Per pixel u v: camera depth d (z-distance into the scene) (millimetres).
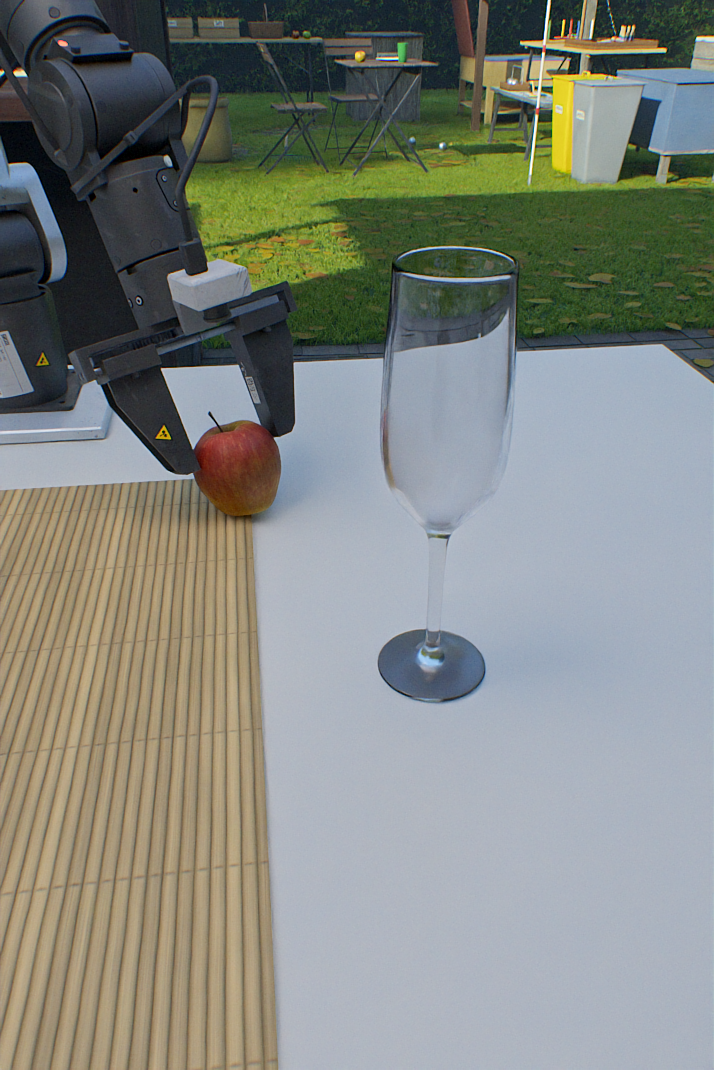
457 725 420
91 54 489
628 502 609
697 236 4485
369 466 658
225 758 397
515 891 342
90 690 436
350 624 489
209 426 721
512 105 9183
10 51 2528
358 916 333
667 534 572
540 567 539
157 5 2365
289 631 483
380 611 499
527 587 520
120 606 497
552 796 383
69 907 332
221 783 384
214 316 492
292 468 655
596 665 459
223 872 345
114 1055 286
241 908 331
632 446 687
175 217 518
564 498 614
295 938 325
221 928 324
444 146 7304
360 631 483
